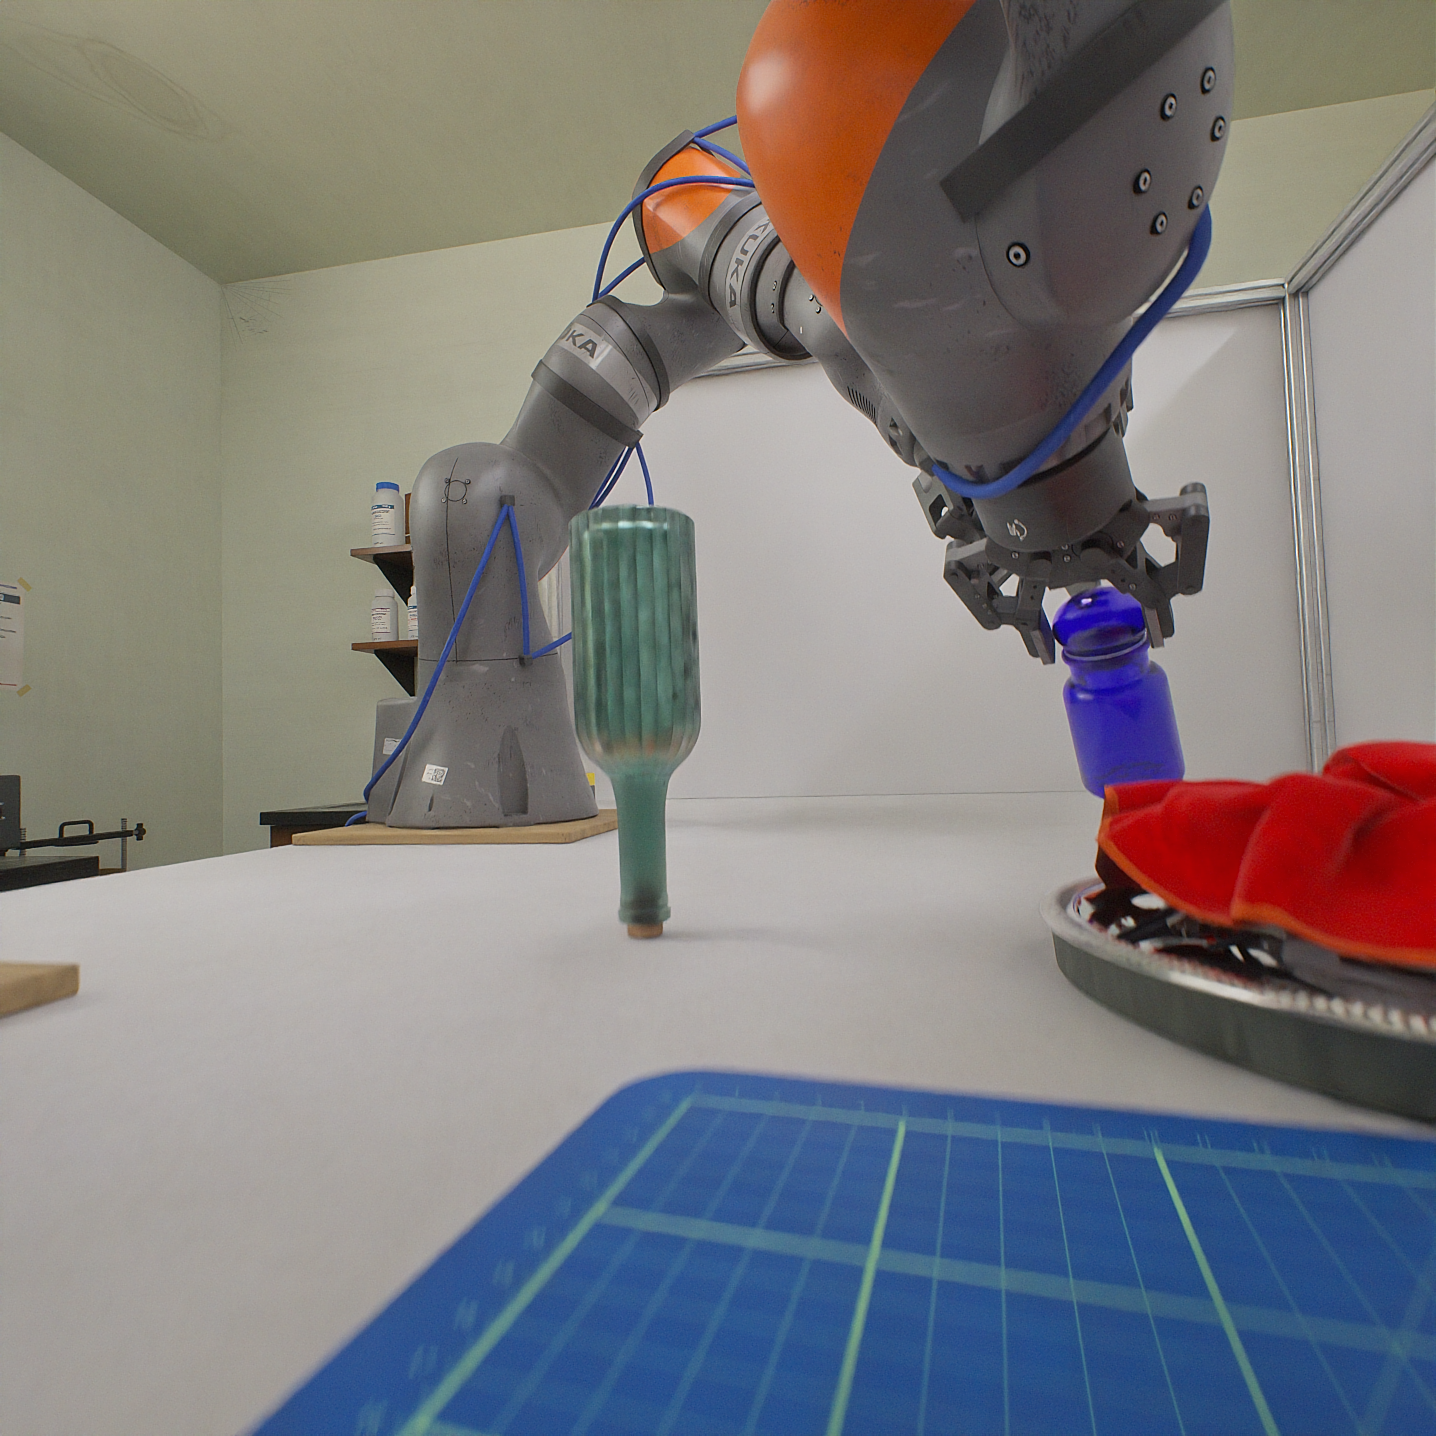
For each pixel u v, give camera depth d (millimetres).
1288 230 2344
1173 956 310
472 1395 108
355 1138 187
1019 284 272
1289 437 1313
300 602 2927
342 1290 134
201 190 2540
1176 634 1346
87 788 2457
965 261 277
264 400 2986
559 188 2580
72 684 2423
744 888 510
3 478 2253
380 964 347
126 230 2661
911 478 1442
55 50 2031
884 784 1433
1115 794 317
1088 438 366
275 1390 113
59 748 2378
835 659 1458
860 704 1446
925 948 346
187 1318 128
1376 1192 148
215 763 2933
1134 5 223
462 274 2849
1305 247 2334
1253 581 1326
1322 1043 189
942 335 310
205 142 2345
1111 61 224
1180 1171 158
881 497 1451
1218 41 244
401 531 2651
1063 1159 163
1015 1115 183
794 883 523
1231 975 210
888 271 293
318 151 2393
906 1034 244
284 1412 106
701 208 855
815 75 275
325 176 2496
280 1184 168
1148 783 313
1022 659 1393
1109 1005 253
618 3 1950
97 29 1977
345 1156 179
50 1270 141
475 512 879
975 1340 115
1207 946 313
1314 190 2335
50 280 2405
